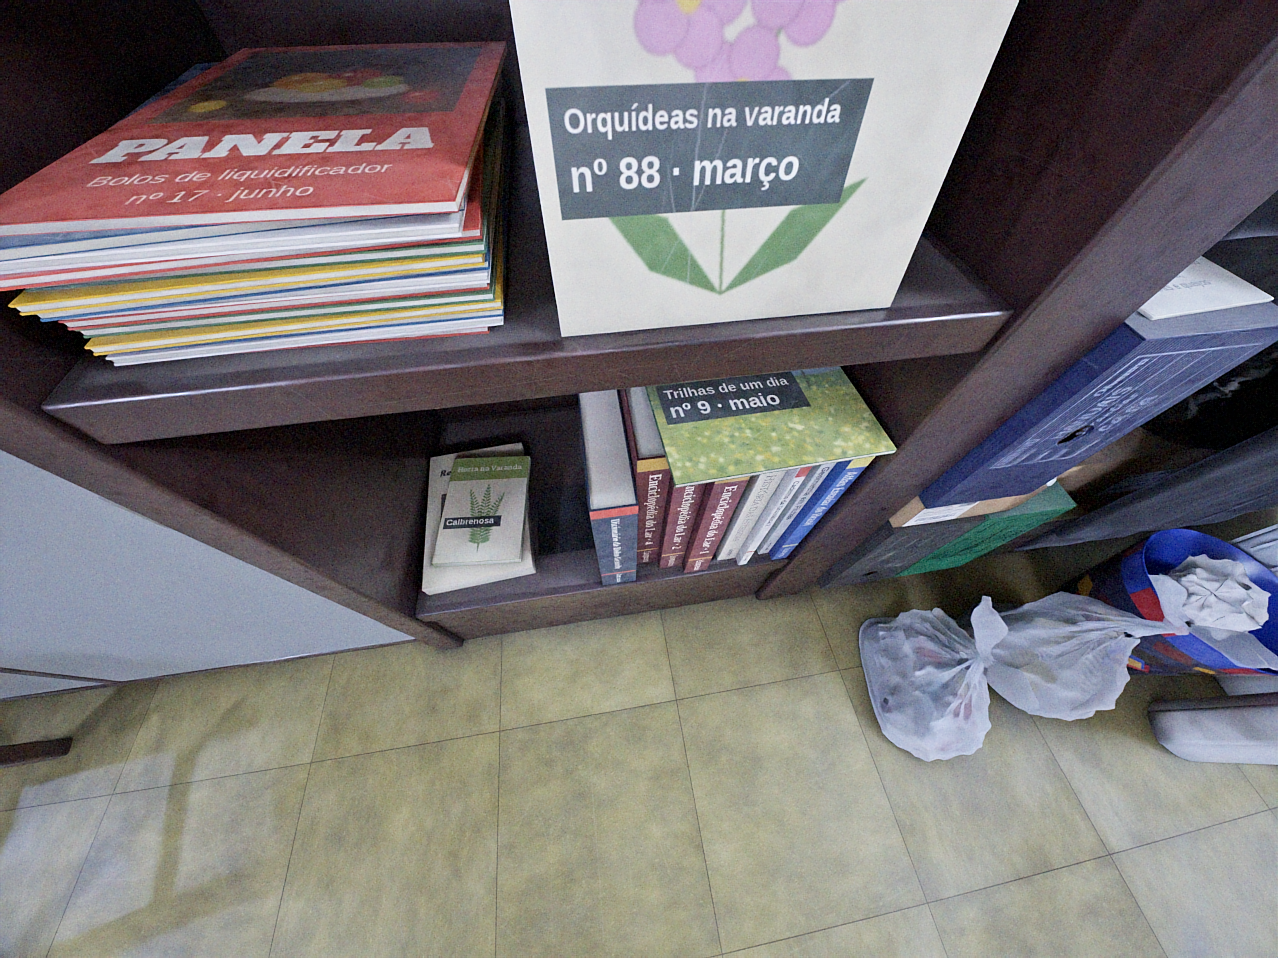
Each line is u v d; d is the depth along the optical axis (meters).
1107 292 0.247
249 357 0.227
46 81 0.224
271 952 0.534
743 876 0.583
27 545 0.296
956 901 0.569
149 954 0.530
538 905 0.564
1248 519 0.910
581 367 0.241
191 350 0.216
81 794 0.622
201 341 0.209
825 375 0.413
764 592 0.758
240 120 0.226
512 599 0.596
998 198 0.261
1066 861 0.592
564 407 0.804
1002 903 0.567
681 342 0.238
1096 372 0.296
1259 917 0.556
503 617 0.671
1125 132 0.197
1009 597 0.810
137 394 0.212
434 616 0.592
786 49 0.164
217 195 0.176
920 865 0.590
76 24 0.242
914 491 0.462
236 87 0.260
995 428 0.368
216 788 0.631
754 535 0.543
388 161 0.196
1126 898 0.569
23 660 0.488
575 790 0.636
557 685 0.718
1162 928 0.552
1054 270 0.235
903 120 0.188
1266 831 0.608
